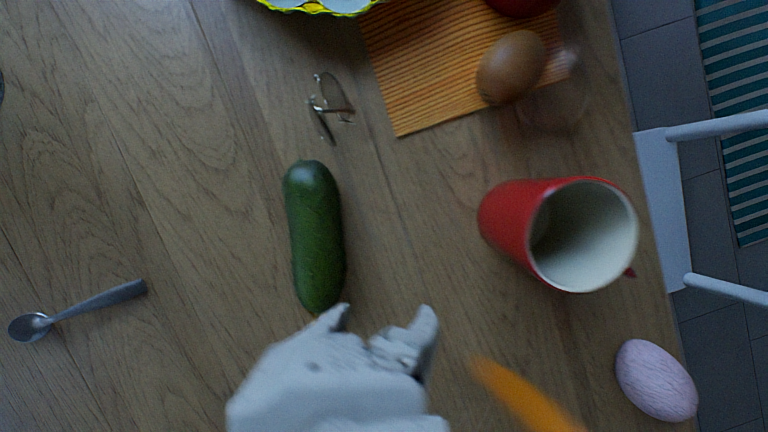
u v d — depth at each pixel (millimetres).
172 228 257
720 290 550
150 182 251
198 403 279
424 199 267
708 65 1005
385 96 251
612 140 270
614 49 260
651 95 1014
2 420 270
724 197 1079
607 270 189
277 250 265
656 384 249
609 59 261
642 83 1006
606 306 292
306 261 221
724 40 998
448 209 269
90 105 240
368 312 278
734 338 1158
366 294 275
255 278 267
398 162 261
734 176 1062
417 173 263
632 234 182
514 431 304
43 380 268
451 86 253
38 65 234
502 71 211
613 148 271
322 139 255
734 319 1147
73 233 253
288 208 224
